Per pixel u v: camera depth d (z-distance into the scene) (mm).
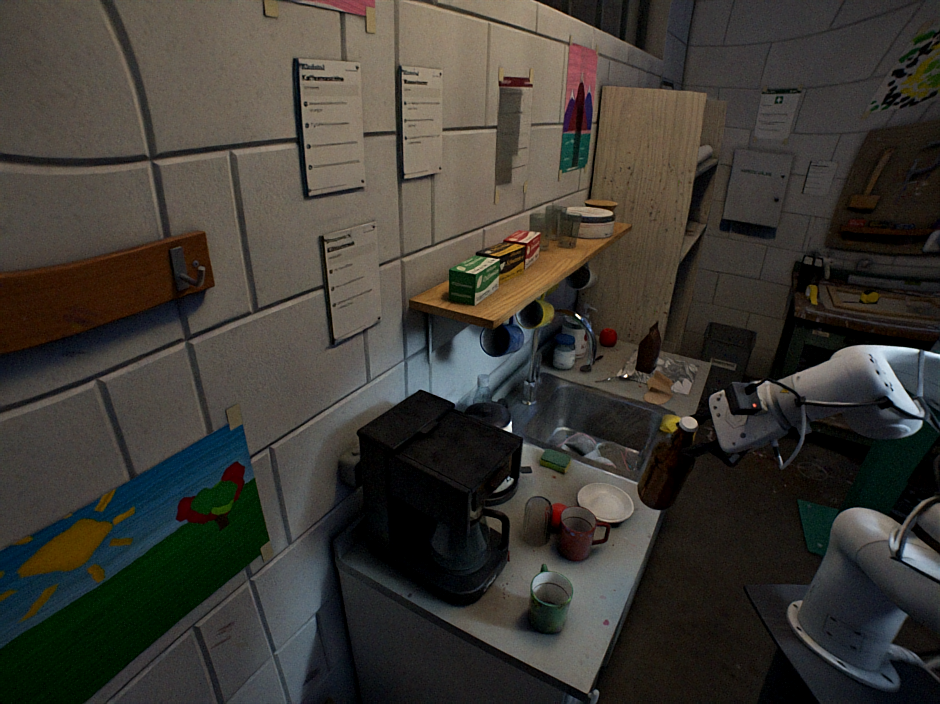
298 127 775
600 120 1936
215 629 868
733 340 3392
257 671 999
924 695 964
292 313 862
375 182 961
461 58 1095
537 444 1500
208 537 811
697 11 3064
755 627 1894
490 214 1388
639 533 1196
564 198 1852
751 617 1932
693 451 835
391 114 950
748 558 2204
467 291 1089
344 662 1293
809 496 2568
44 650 644
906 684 970
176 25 579
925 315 2545
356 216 939
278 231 795
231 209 714
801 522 2389
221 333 751
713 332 3446
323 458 1027
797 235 3235
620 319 2192
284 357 871
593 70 1791
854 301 2789
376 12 845
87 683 701
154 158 600
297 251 839
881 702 935
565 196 1862
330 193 870
